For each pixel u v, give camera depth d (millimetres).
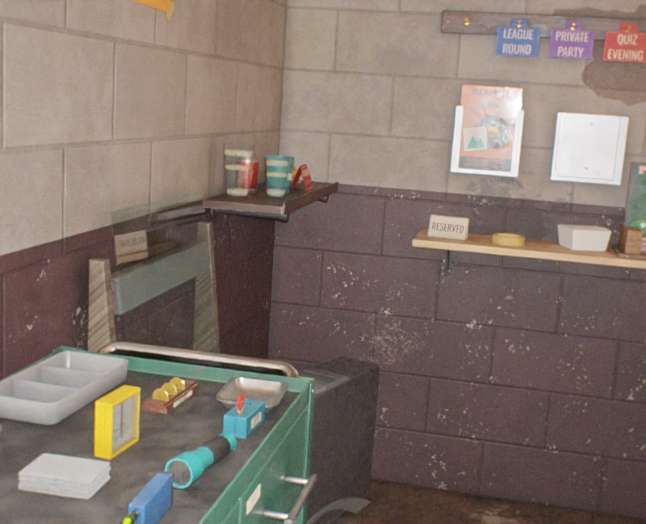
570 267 2991
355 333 3185
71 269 1720
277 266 3206
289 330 3235
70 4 1614
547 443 3103
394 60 3002
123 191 1914
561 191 2957
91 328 1765
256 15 2717
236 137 2645
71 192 1689
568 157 2929
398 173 3061
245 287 2896
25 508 1020
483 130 2948
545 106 2924
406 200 3070
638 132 2877
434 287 3098
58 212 1648
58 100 1607
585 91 2891
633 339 2985
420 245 2822
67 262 1701
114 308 1802
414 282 3110
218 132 2481
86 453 1183
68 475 1062
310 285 3191
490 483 3169
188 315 2392
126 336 2006
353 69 3035
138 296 1893
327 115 3080
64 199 1665
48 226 1617
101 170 1802
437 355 3135
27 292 1569
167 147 2130
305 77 3074
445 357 3130
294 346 3241
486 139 2951
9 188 1479
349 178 3099
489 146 2952
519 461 3135
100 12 1730
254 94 2779
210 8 2321
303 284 3196
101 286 1746
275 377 1488
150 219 2073
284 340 3245
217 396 1377
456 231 2882
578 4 2853
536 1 2878
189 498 1072
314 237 3160
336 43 3033
